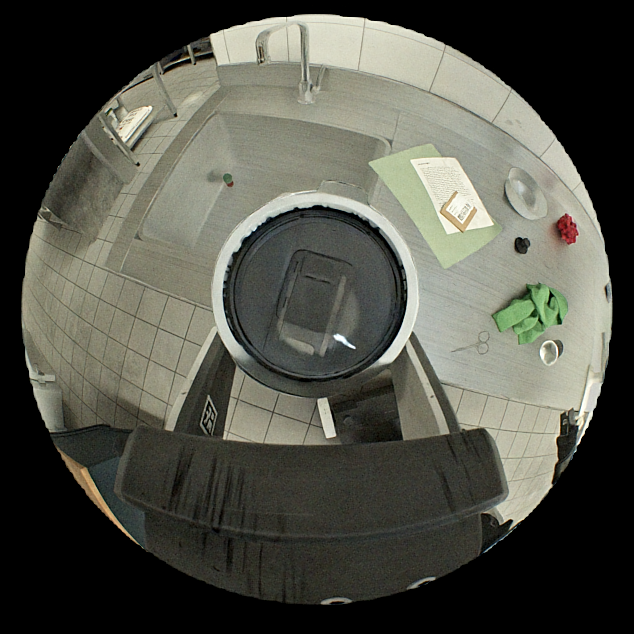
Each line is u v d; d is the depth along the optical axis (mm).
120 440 59
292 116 571
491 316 493
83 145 828
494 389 469
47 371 1191
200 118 576
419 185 537
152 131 1641
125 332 1371
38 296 1401
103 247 1462
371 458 52
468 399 1329
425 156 553
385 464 51
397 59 404
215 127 620
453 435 55
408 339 108
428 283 502
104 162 1199
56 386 1241
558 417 1284
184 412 71
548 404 459
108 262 506
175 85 1785
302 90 530
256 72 541
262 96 588
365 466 50
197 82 1765
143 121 1415
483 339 486
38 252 1480
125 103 1820
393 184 536
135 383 1324
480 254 515
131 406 1300
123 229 520
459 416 1314
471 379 473
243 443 54
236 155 779
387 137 562
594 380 406
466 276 506
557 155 376
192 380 83
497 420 1304
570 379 467
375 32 310
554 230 536
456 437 55
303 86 514
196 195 695
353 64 471
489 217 523
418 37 265
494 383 471
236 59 488
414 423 88
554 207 552
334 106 579
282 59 491
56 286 1416
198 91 1726
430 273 506
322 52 444
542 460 1226
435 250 513
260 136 664
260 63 292
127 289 1414
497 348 483
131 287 1416
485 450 50
